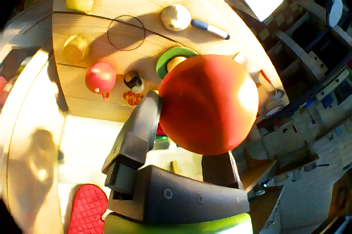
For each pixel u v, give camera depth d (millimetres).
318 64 580
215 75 68
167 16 168
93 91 251
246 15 789
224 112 64
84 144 386
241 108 66
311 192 659
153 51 267
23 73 87
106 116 470
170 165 580
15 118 66
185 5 177
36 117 149
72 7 93
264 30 927
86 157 367
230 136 70
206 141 72
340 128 484
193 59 80
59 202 194
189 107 68
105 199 295
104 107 412
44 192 127
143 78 339
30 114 121
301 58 711
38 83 141
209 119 65
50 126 231
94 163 377
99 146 425
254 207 585
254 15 244
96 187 301
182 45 270
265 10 202
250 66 366
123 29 195
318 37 475
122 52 245
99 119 481
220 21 217
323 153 679
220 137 69
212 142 71
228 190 60
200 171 661
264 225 326
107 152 437
